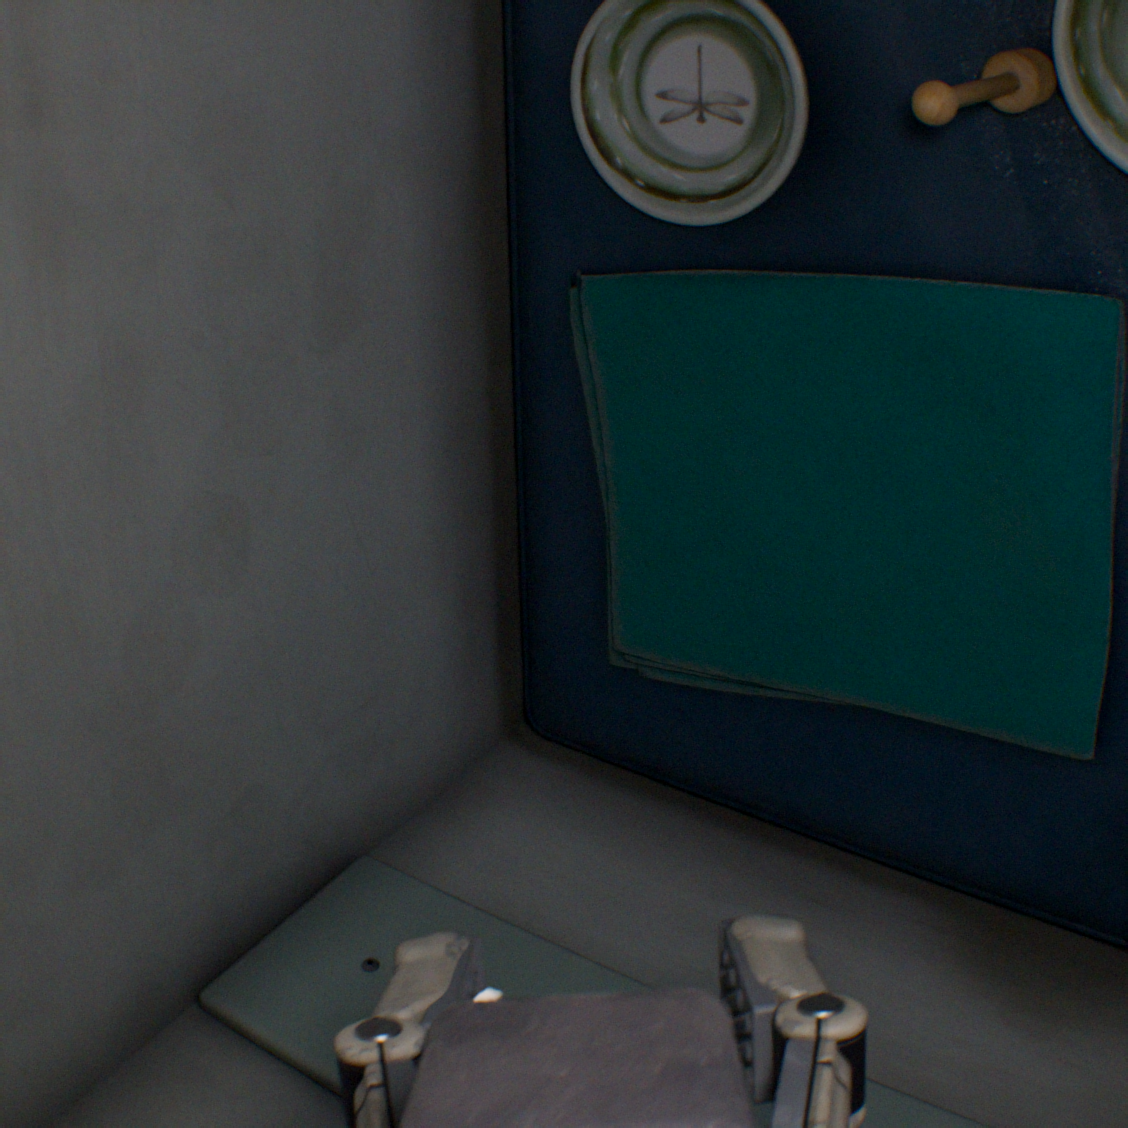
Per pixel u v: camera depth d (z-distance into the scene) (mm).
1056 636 458
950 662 492
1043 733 477
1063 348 404
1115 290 395
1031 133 387
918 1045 513
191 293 433
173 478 452
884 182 426
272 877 568
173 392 440
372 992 532
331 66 455
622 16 433
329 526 536
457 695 661
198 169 418
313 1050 503
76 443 409
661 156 461
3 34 334
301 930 565
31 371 384
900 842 554
